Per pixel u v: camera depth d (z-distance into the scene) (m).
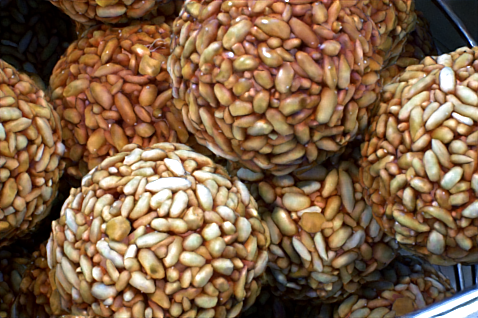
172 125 0.334
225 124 0.308
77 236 0.306
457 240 0.306
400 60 0.391
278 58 0.300
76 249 0.305
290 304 0.391
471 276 0.473
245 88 0.301
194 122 0.313
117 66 0.335
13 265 0.378
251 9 0.302
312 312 0.367
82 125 0.336
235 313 0.312
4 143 0.312
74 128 0.337
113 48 0.338
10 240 0.376
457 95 0.304
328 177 0.332
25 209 0.321
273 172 0.318
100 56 0.339
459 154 0.301
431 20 0.503
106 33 0.344
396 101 0.313
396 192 0.309
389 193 0.312
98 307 0.304
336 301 0.363
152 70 0.334
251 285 0.312
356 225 0.333
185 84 0.312
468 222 0.304
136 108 0.332
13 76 0.323
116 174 0.310
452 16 0.413
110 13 0.336
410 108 0.307
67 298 0.312
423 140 0.303
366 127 0.323
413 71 0.317
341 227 0.332
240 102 0.303
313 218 0.330
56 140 0.327
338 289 0.345
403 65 0.391
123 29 0.342
